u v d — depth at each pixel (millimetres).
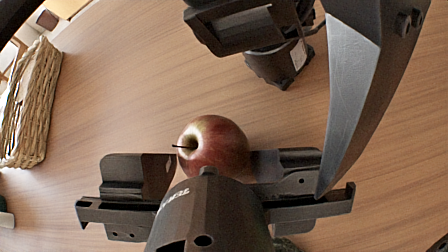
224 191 113
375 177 193
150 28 376
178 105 304
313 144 226
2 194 507
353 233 187
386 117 202
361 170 201
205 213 94
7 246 439
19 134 357
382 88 60
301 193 143
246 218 98
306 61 244
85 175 345
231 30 153
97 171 334
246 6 129
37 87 418
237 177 248
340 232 193
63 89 452
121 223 139
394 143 193
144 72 348
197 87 300
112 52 404
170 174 206
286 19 138
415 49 202
